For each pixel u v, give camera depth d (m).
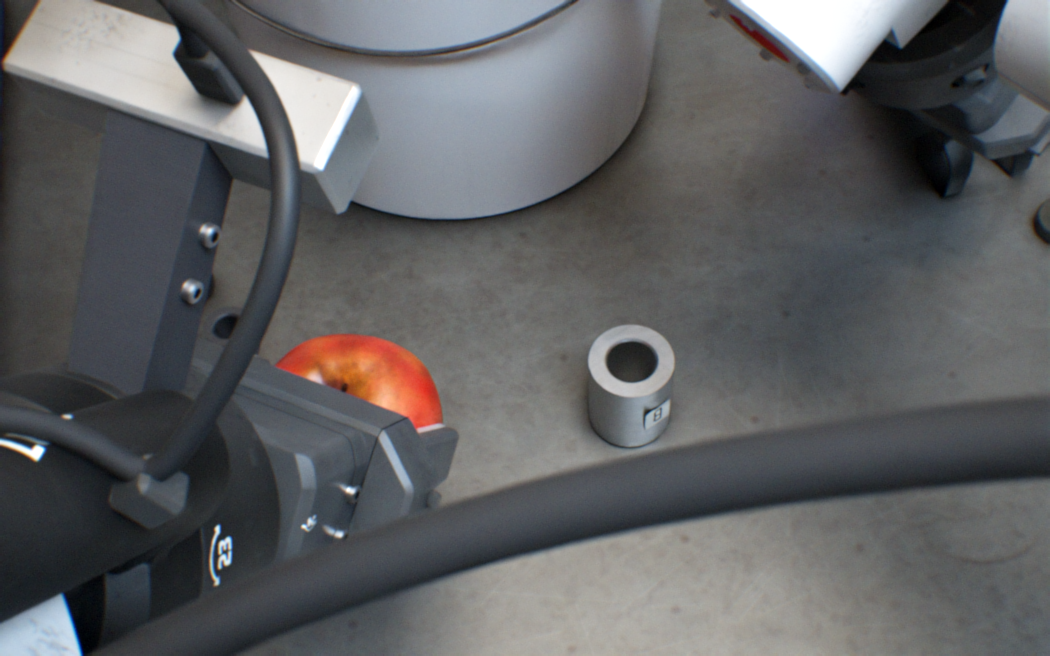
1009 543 0.608
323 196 0.334
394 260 0.707
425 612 0.600
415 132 0.654
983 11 0.491
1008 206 0.713
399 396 0.504
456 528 0.105
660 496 0.099
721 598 0.599
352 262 0.707
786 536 0.614
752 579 0.603
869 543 0.611
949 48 0.497
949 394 0.652
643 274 0.697
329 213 0.726
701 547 0.612
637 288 0.692
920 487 0.093
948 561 0.605
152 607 0.321
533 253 0.706
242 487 0.363
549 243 0.710
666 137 0.747
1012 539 0.609
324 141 0.322
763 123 0.750
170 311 0.345
